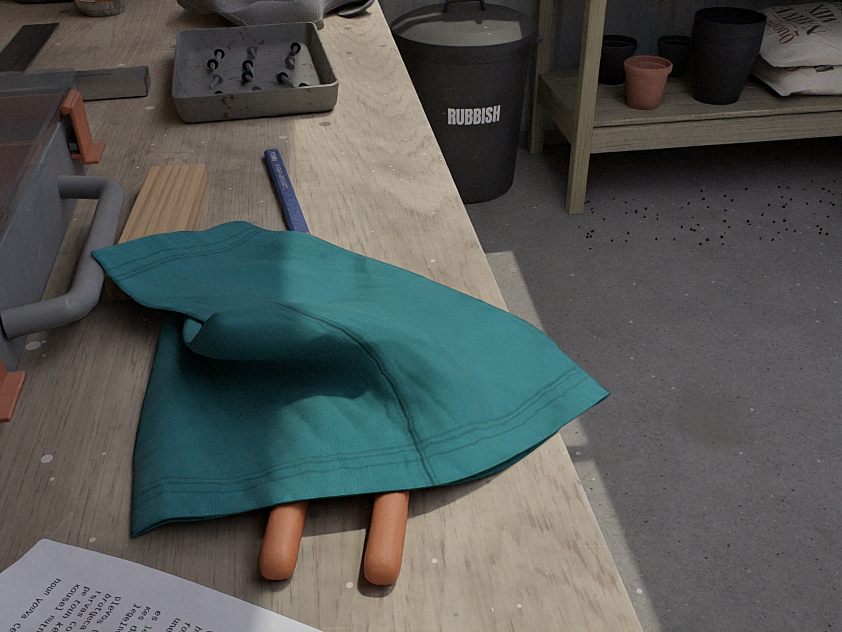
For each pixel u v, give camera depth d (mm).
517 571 336
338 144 705
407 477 357
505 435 394
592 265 2271
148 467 374
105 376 445
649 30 2835
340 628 315
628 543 1474
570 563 338
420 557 342
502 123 2456
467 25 2322
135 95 805
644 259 2295
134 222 550
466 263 538
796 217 2488
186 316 450
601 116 2417
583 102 2323
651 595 1383
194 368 437
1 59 893
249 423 405
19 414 420
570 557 341
